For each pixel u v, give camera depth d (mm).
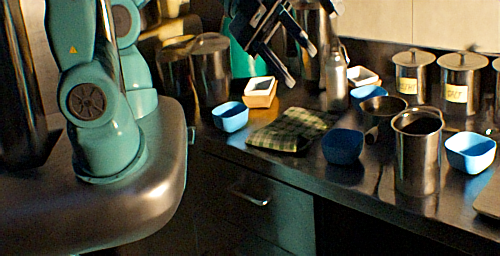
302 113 1541
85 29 846
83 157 966
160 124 1207
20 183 1036
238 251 1555
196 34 2107
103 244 998
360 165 1255
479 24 1486
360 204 1160
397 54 1564
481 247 977
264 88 1710
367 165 1251
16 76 1065
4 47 1039
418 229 1067
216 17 2284
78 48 861
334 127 1453
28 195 992
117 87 922
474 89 1379
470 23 1503
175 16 2092
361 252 1464
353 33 1799
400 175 1118
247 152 1394
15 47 1060
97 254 2417
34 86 1133
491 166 1177
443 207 1067
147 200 985
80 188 984
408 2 1622
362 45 1754
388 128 1317
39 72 2087
